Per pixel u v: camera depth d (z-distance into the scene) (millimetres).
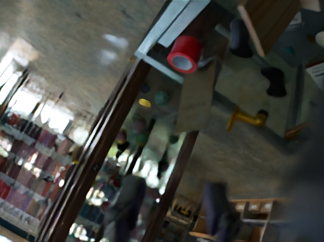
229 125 614
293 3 294
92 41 2395
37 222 3158
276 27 292
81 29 2295
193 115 531
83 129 5007
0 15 2595
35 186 3266
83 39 2423
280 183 3425
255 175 3539
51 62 3112
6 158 3289
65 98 3976
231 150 3168
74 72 3095
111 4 1875
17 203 3192
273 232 3617
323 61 392
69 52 2735
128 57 2394
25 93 4649
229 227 118
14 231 7102
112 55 2468
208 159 3727
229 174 3914
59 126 5612
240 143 2916
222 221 121
